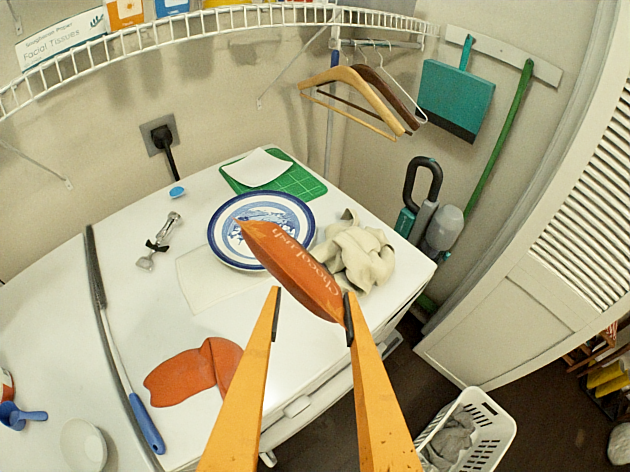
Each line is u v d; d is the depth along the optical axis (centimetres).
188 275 52.6
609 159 33.4
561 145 50.2
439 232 68.5
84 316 42.9
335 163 141.1
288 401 39.6
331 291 14.2
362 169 133.3
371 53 92.8
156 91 62.3
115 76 50.9
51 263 50.8
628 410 71.8
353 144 129.4
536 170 62.7
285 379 39.9
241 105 85.1
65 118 46.9
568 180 44.5
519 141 65.7
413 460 6.5
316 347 44.0
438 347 117.5
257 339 11.0
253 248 14.4
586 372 100.9
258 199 66.2
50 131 45.2
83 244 56.6
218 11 31.0
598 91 28.5
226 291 50.7
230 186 73.1
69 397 30.5
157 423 31.9
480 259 93.0
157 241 55.7
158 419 32.5
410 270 55.7
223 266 54.7
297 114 103.9
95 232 59.4
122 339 41.2
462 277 111.2
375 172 127.1
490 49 56.4
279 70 85.0
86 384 33.4
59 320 40.8
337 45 54.8
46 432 23.7
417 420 109.1
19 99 33.2
